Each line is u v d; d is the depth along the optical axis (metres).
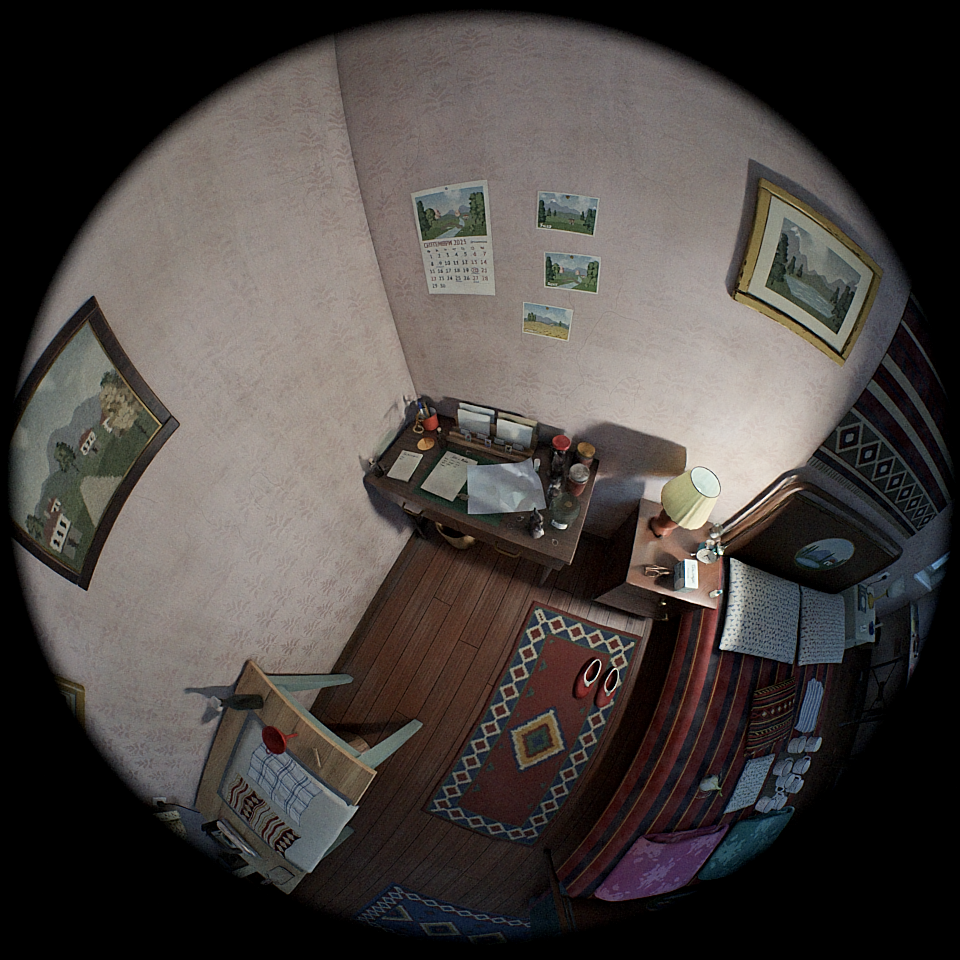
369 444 1.047
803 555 0.668
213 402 0.433
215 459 0.479
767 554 0.815
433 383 1.115
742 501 0.789
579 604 1.375
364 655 1.271
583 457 0.931
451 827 0.609
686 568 0.780
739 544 0.882
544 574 1.181
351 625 1.257
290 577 0.812
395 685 1.170
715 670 0.663
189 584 0.429
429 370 1.060
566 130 0.230
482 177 0.396
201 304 0.305
